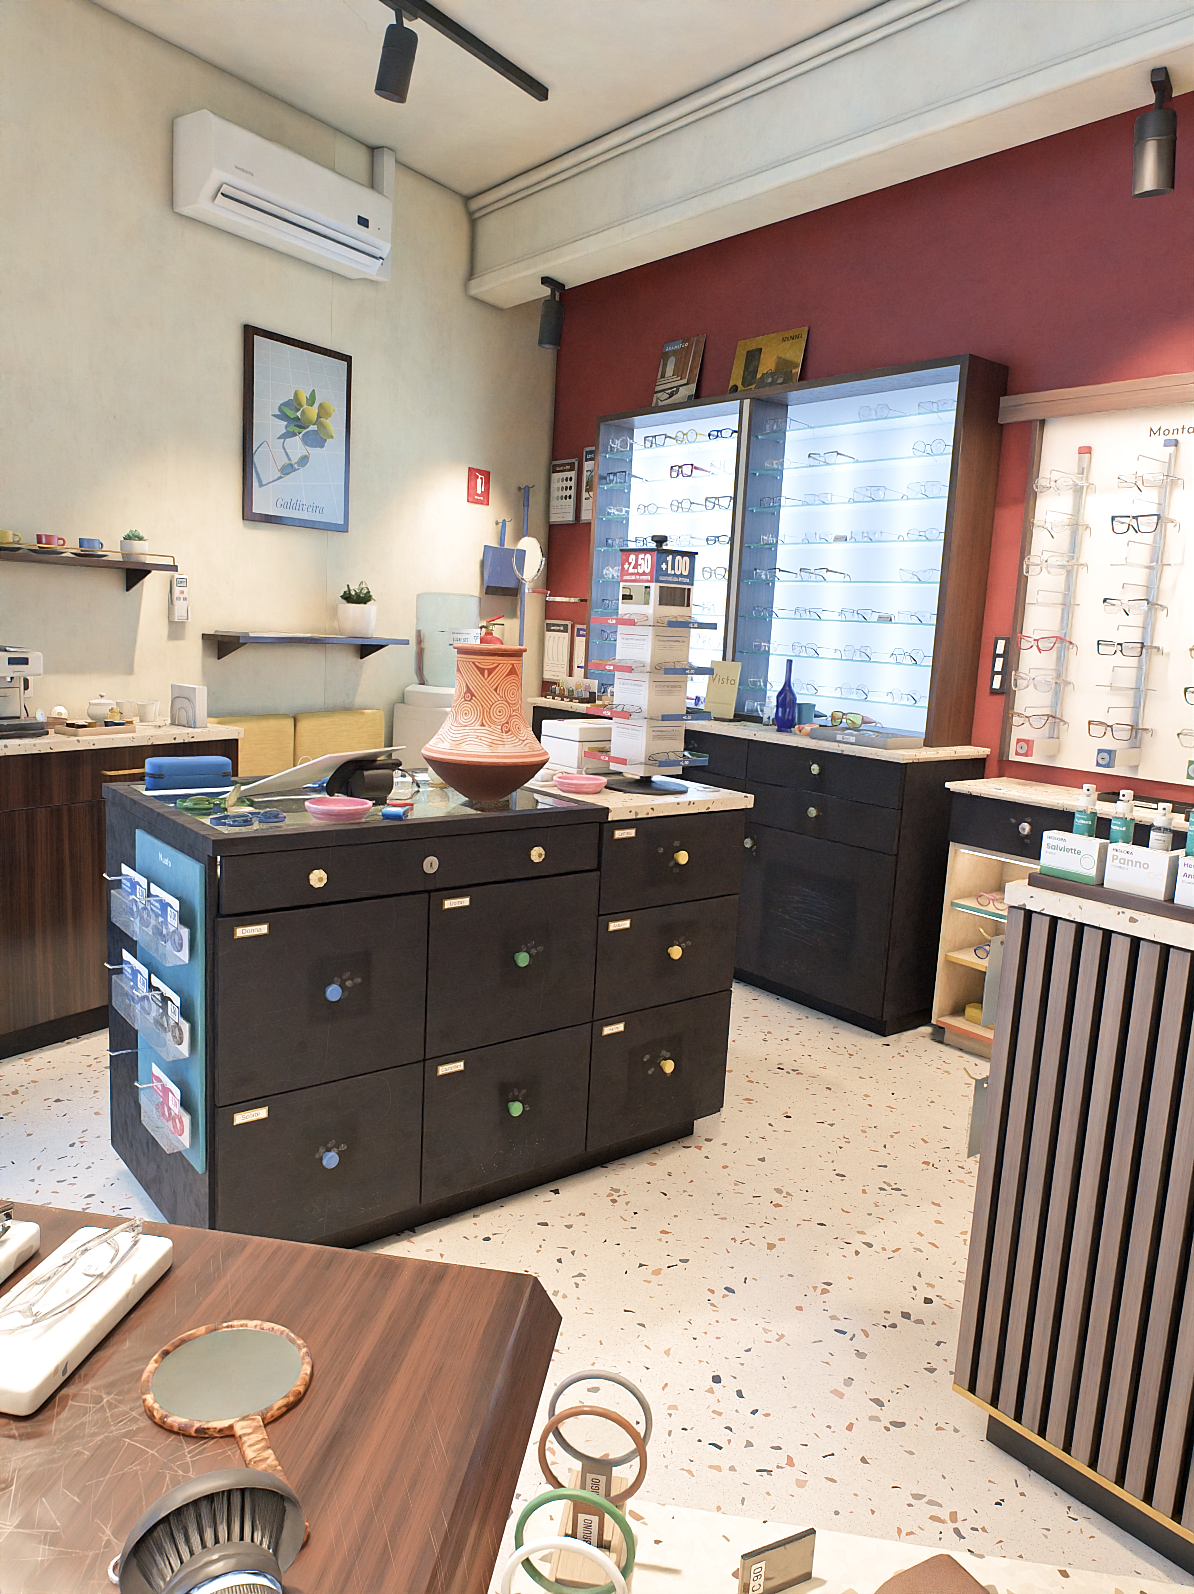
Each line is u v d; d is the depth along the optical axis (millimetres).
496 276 4584
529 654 5469
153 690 3740
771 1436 1784
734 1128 2883
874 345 3930
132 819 2215
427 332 4603
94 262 3377
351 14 3270
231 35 3424
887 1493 1676
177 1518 554
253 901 1935
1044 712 3489
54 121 3220
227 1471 565
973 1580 589
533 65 3524
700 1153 2737
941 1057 3443
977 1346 1762
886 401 3863
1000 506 3587
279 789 2367
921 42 3019
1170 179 2644
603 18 3224
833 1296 2172
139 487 3601
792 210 3617
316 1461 693
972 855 3515
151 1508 552
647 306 4833
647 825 2484
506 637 5301
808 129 3335
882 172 3278
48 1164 2516
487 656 2304
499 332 4979
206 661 3903
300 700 4285
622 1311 2091
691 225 3804
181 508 3741
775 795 3812
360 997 2096
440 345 4676
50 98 3201
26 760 2963
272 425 3982
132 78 3400
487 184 4530
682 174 3758
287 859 1963
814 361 4141
